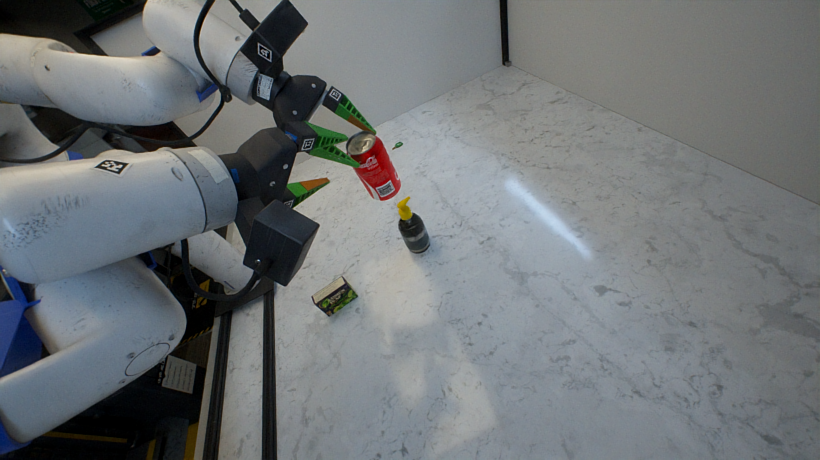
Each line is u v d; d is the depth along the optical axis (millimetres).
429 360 578
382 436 521
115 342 195
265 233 241
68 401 185
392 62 1103
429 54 1127
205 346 1835
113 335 195
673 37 638
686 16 599
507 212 749
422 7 1017
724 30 555
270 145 286
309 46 986
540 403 482
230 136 1090
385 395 562
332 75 1066
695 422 415
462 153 956
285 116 385
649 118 771
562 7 866
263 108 1064
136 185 202
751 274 506
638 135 778
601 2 750
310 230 252
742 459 381
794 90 506
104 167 196
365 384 587
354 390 586
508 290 619
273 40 306
